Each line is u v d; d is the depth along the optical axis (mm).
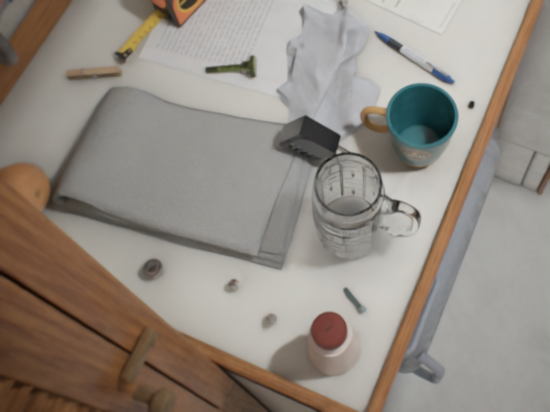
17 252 410
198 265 959
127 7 1118
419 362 1307
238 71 1070
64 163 1020
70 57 1086
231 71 1062
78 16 1113
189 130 1012
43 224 424
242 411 1085
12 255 407
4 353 434
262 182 978
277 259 949
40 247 430
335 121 1028
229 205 966
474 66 1066
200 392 845
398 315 929
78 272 482
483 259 1883
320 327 815
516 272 1868
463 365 1782
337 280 948
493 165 1301
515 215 1926
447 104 956
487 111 1024
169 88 1062
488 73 1061
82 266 484
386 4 1109
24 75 1075
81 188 953
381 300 937
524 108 1619
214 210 964
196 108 1048
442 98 958
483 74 1060
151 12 1113
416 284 944
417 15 1100
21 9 1045
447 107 960
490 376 1771
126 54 1068
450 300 1844
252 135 1008
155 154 998
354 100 1040
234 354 914
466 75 1060
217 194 973
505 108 1622
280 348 916
